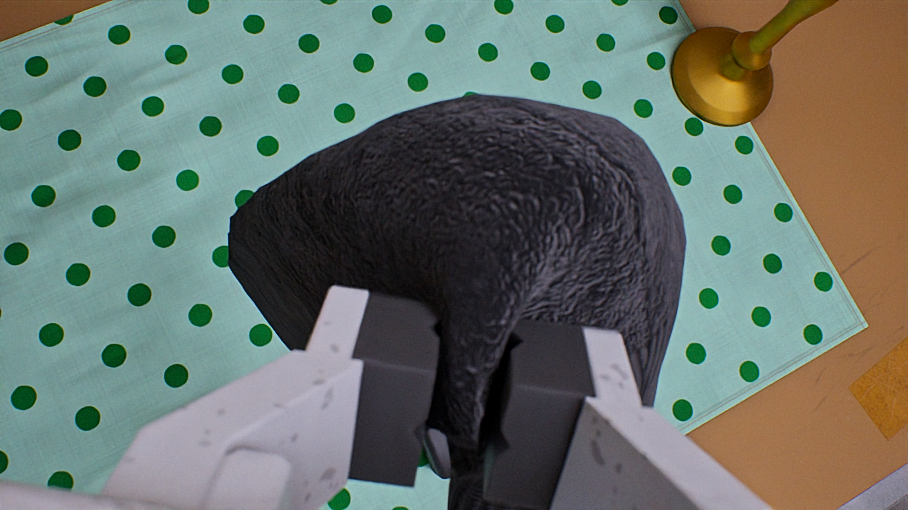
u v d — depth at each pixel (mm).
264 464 63
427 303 94
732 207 565
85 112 516
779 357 546
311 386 74
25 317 483
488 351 85
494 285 84
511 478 87
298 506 80
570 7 582
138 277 498
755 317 550
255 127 529
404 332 86
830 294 561
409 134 100
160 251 503
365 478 88
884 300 568
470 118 95
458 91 555
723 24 599
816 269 564
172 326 494
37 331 483
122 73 525
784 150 583
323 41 549
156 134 519
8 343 479
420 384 81
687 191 563
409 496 492
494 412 96
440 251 89
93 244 498
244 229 159
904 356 561
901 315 567
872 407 549
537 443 84
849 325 558
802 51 603
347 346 82
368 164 103
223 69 535
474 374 84
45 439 470
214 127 525
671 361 534
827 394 546
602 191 92
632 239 97
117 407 480
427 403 83
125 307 493
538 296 95
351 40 552
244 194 519
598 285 99
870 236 577
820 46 607
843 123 595
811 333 553
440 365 90
